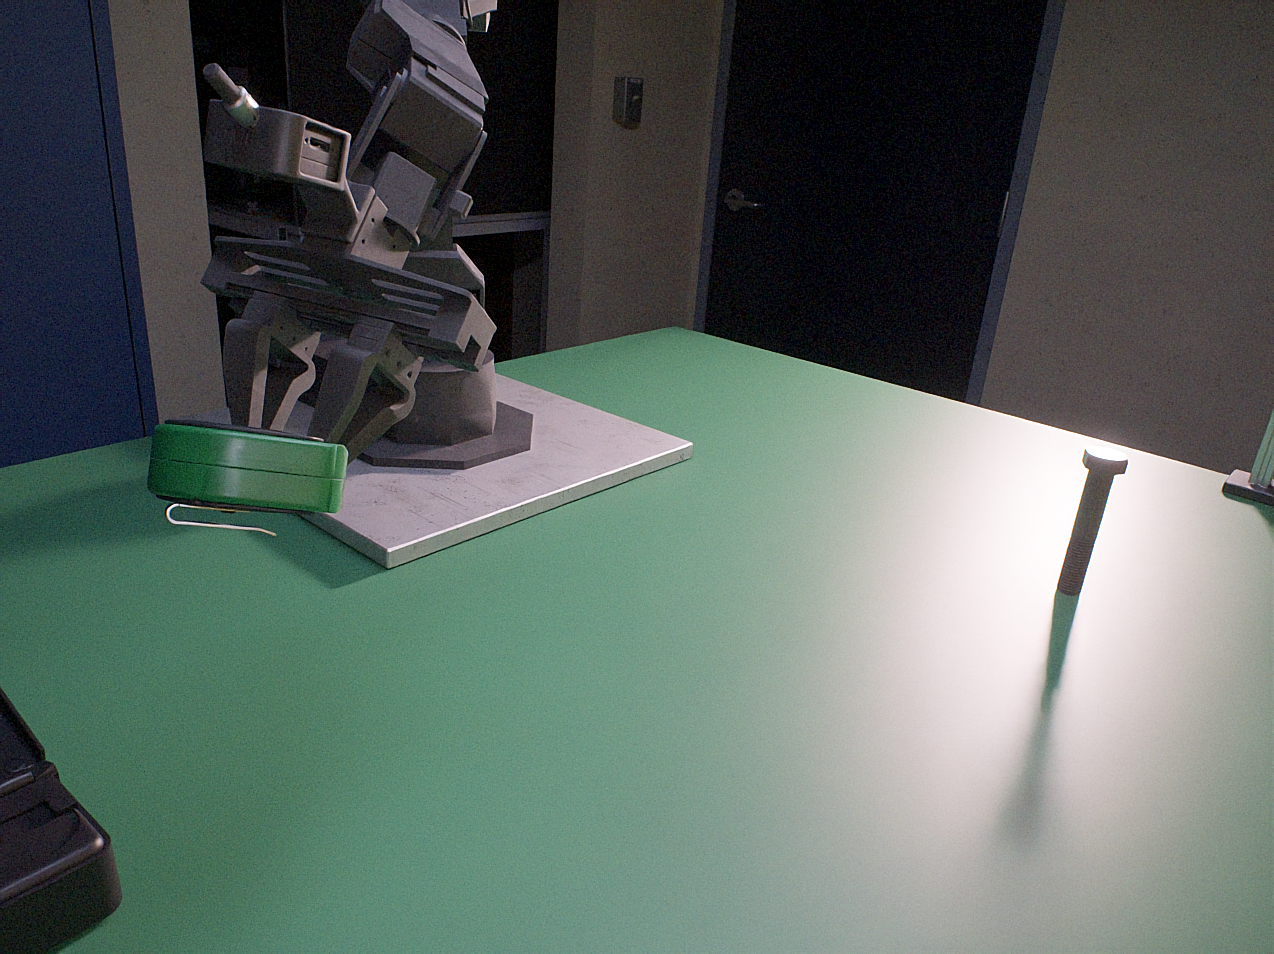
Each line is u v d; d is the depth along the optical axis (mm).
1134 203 2222
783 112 2764
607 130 2646
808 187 2775
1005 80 2340
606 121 2632
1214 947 451
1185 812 540
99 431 1404
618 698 608
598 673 633
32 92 1203
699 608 721
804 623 711
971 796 543
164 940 416
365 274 455
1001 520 915
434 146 500
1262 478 1020
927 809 530
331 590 708
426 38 528
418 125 492
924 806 532
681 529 848
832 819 518
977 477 1018
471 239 3958
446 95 491
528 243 3605
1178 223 2172
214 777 515
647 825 505
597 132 2620
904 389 1314
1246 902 478
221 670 606
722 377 1306
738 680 636
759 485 955
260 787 510
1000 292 2482
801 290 2879
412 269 892
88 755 523
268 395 483
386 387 482
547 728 575
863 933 447
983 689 645
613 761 551
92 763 517
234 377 458
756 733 584
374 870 463
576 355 1359
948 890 476
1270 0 1948
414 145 498
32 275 1271
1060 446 1133
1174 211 2171
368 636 654
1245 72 2010
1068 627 731
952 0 2372
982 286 2513
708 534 842
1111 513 950
